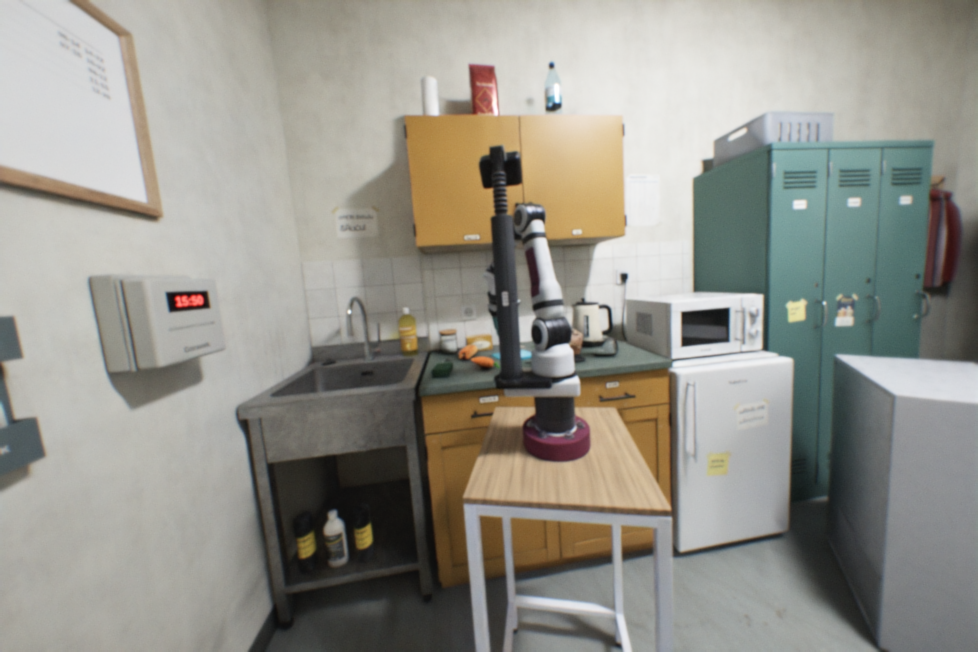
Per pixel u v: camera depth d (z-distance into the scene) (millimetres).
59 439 575
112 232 693
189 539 819
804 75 1808
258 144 1266
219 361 970
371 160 1536
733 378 1234
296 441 1069
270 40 1422
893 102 1905
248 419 1038
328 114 1492
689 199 1782
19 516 516
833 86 1840
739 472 1278
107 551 635
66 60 623
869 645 962
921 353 2111
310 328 1559
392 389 1074
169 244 830
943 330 2118
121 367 658
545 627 1073
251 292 1148
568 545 1221
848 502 1136
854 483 1092
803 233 1385
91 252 650
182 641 778
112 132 699
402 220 1581
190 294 755
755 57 1758
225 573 927
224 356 992
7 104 533
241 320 1083
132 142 742
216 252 994
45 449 554
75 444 597
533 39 1587
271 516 1077
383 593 1232
